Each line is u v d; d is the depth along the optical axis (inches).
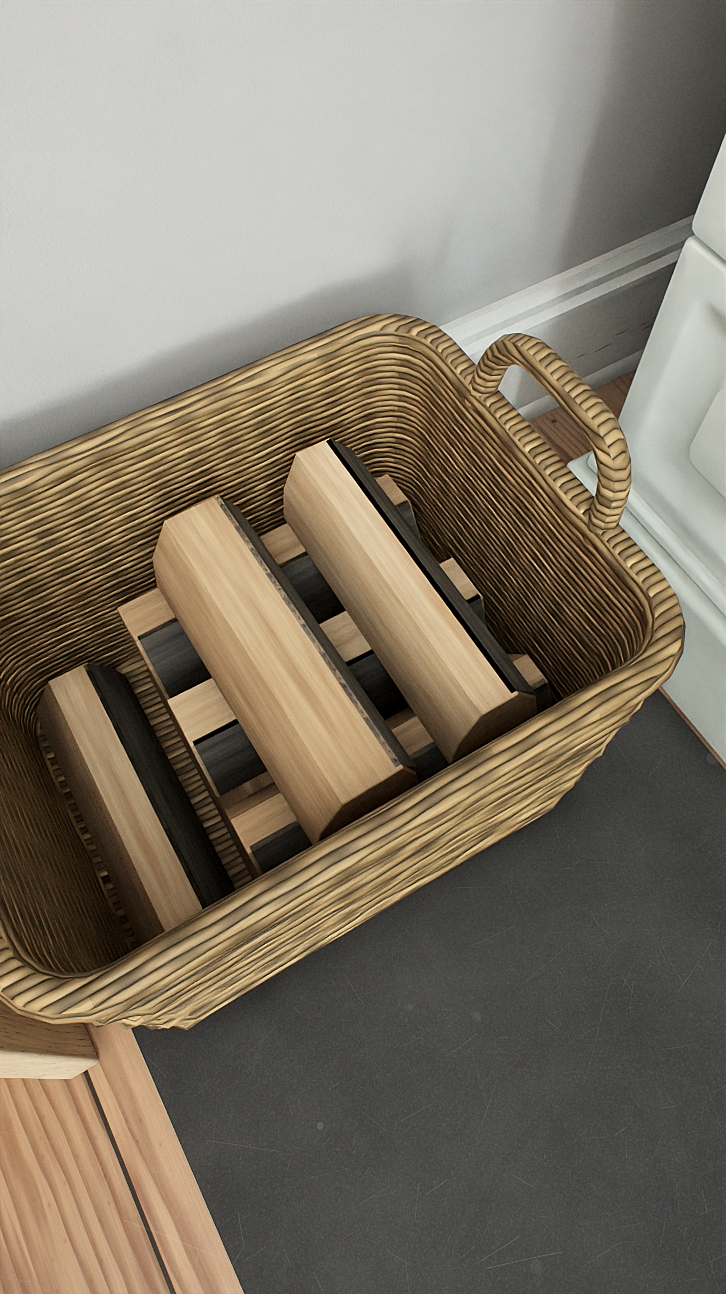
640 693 19.42
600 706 19.04
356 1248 23.32
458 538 28.57
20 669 27.93
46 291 21.35
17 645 27.05
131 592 28.01
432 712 23.00
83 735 26.88
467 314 30.57
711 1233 23.40
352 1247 23.33
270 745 22.20
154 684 30.39
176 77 18.96
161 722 29.94
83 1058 24.19
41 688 29.32
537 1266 23.09
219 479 26.08
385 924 27.25
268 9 18.85
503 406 23.14
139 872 24.88
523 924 27.21
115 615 28.48
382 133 22.86
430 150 24.11
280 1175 24.12
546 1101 24.91
